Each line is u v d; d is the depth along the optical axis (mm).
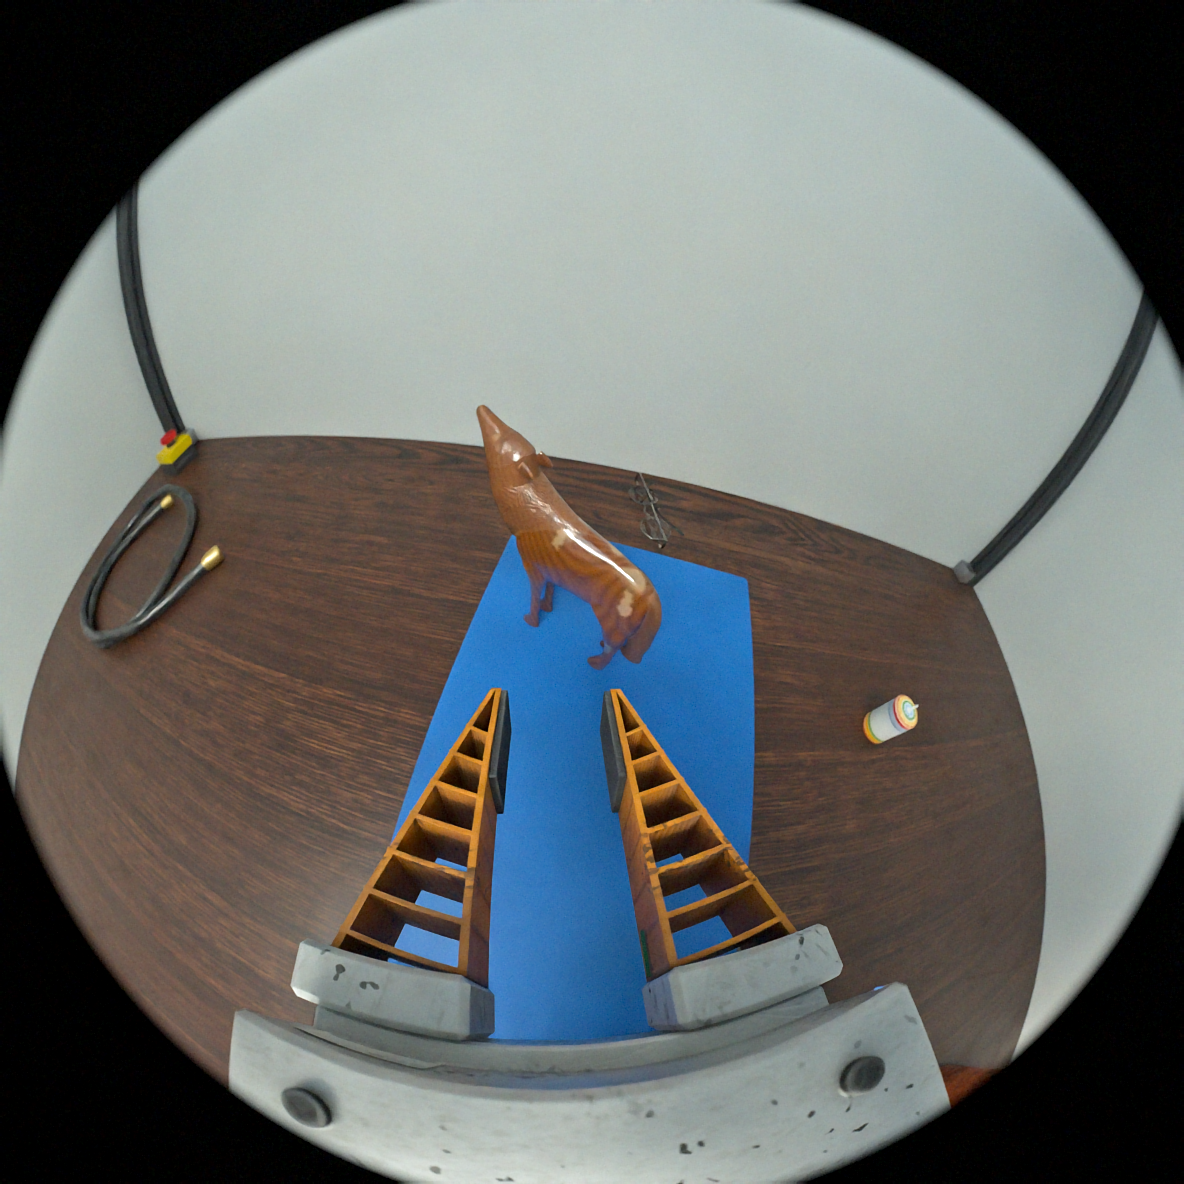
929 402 359
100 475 222
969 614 531
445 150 178
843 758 323
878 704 370
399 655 312
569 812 262
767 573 463
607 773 98
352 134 123
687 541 469
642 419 470
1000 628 506
